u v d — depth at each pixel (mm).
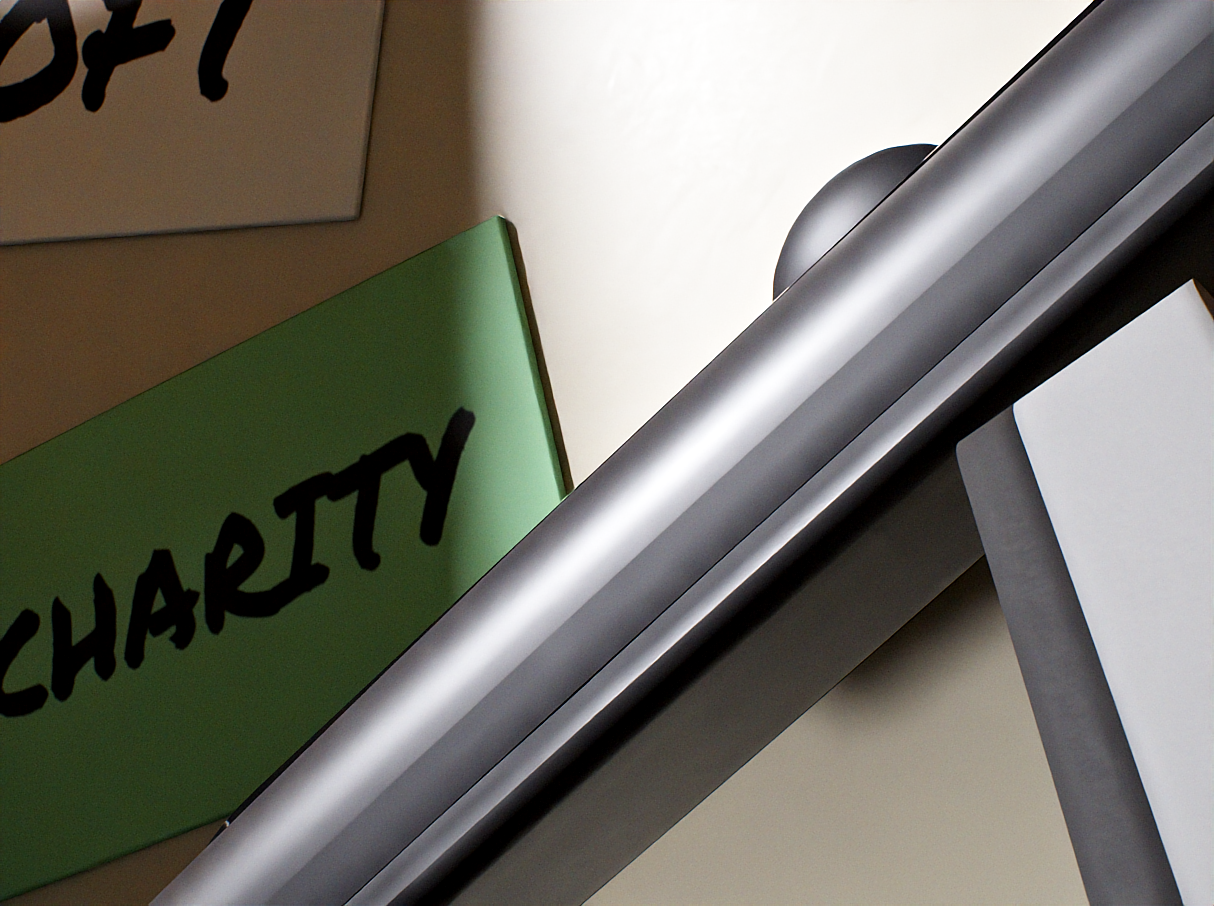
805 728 131
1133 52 113
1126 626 51
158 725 305
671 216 281
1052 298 113
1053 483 57
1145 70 113
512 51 297
